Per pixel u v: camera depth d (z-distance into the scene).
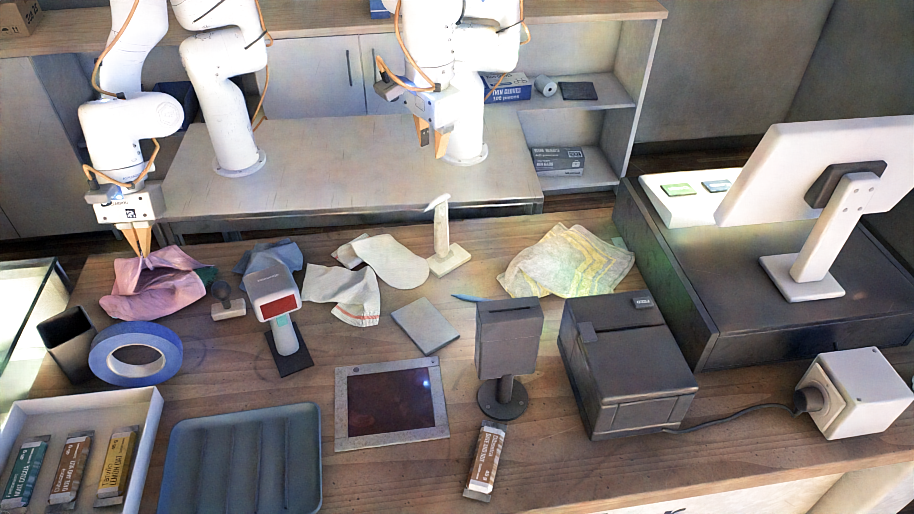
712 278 0.973
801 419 0.899
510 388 0.889
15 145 2.215
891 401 0.814
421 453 0.858
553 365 0.973
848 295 0.946
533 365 0.857
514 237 1.202
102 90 0.961
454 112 0.904
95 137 0.915
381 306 1.065
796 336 0.927
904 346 1.002
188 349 0.991
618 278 1.113
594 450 0.862
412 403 0.915
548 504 0.804
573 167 2.792
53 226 2.489
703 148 3.143
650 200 1.121
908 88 2.331
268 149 1.462
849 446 0.866
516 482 0.827
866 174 0.821
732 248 1.026
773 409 0.912
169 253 1.154
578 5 2.254
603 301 0.917
